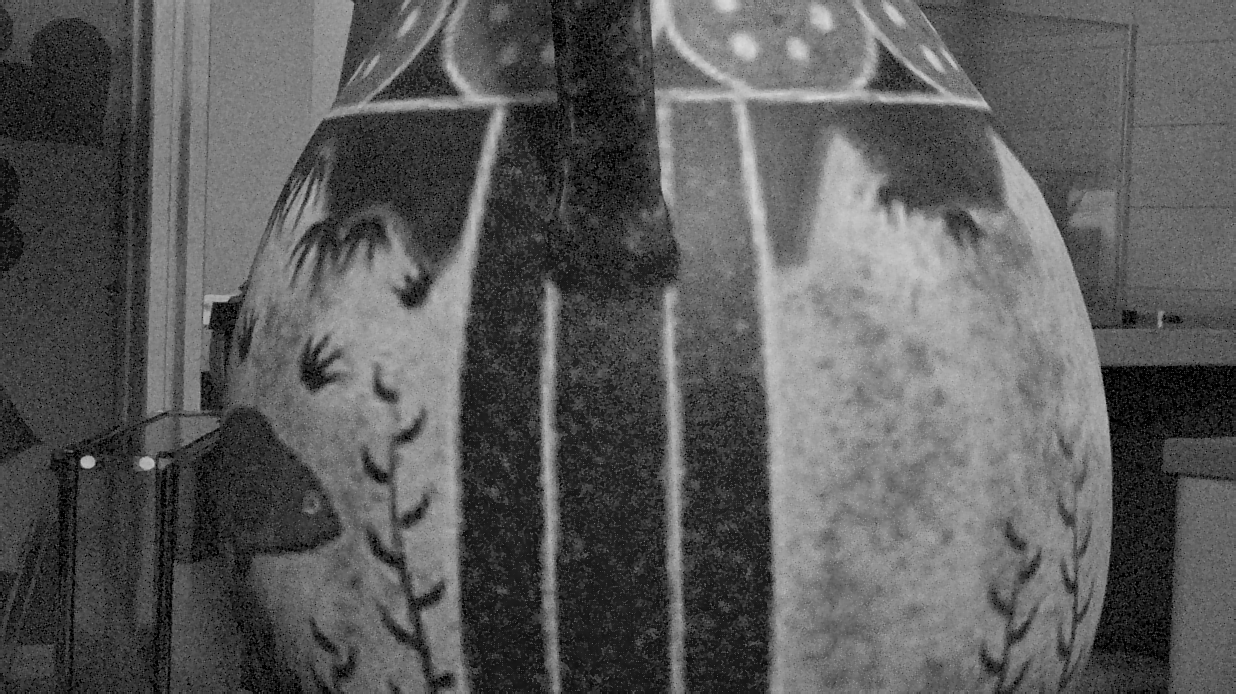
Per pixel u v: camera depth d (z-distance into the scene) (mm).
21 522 1251
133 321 1267
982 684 414
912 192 413
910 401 402
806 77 415
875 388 400
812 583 396
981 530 408
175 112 1261
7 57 1234
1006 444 412
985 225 420
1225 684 1952
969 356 409
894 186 411
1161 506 2835
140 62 1262
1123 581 2877
